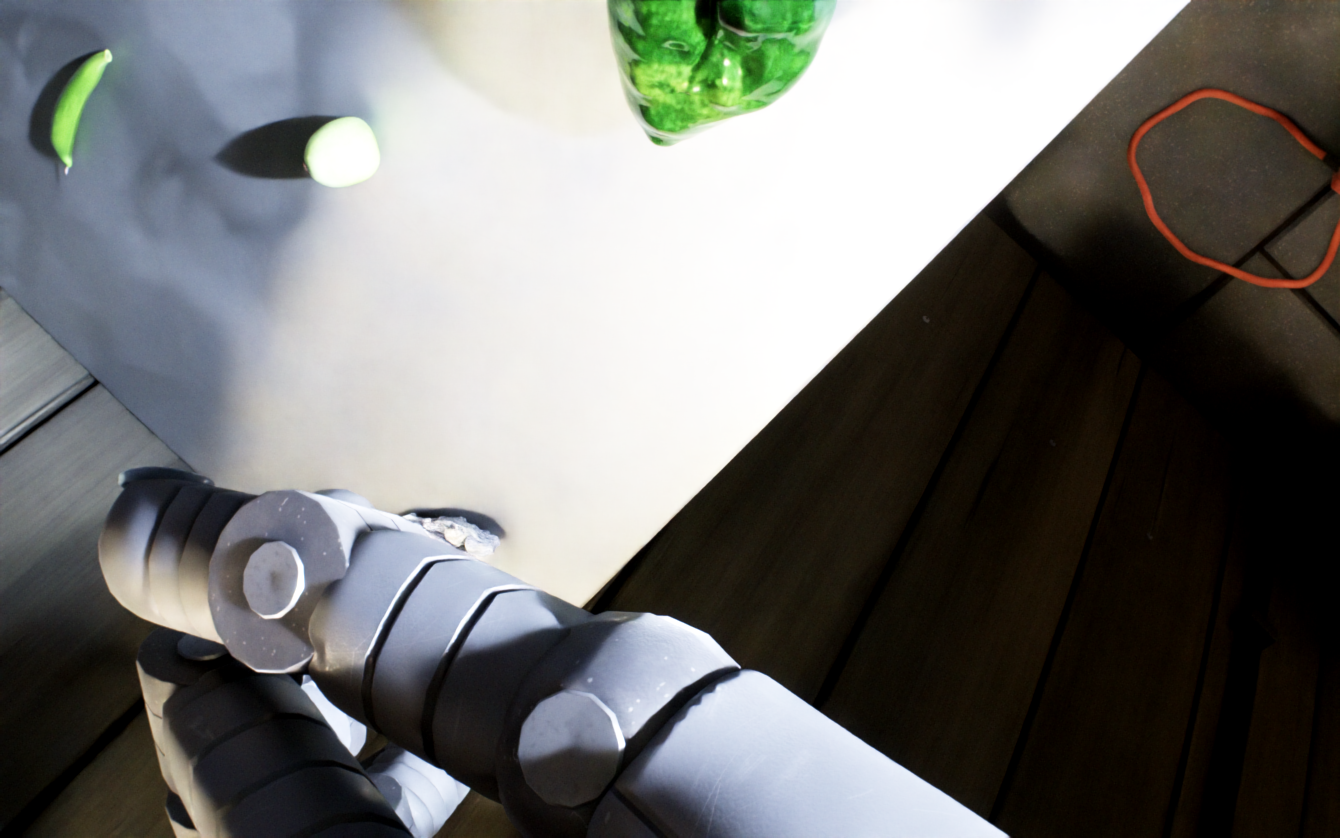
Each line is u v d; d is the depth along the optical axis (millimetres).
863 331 1061
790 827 122
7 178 611
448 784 261
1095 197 1279
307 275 548
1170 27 1148
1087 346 1246
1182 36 1148
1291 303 1242
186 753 166
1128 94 1204
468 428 556
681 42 353
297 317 566
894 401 1031
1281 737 1064
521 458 552
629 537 549
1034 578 1000
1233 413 1338
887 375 1045
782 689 143
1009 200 1324
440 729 146
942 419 1051
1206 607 1109
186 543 169
